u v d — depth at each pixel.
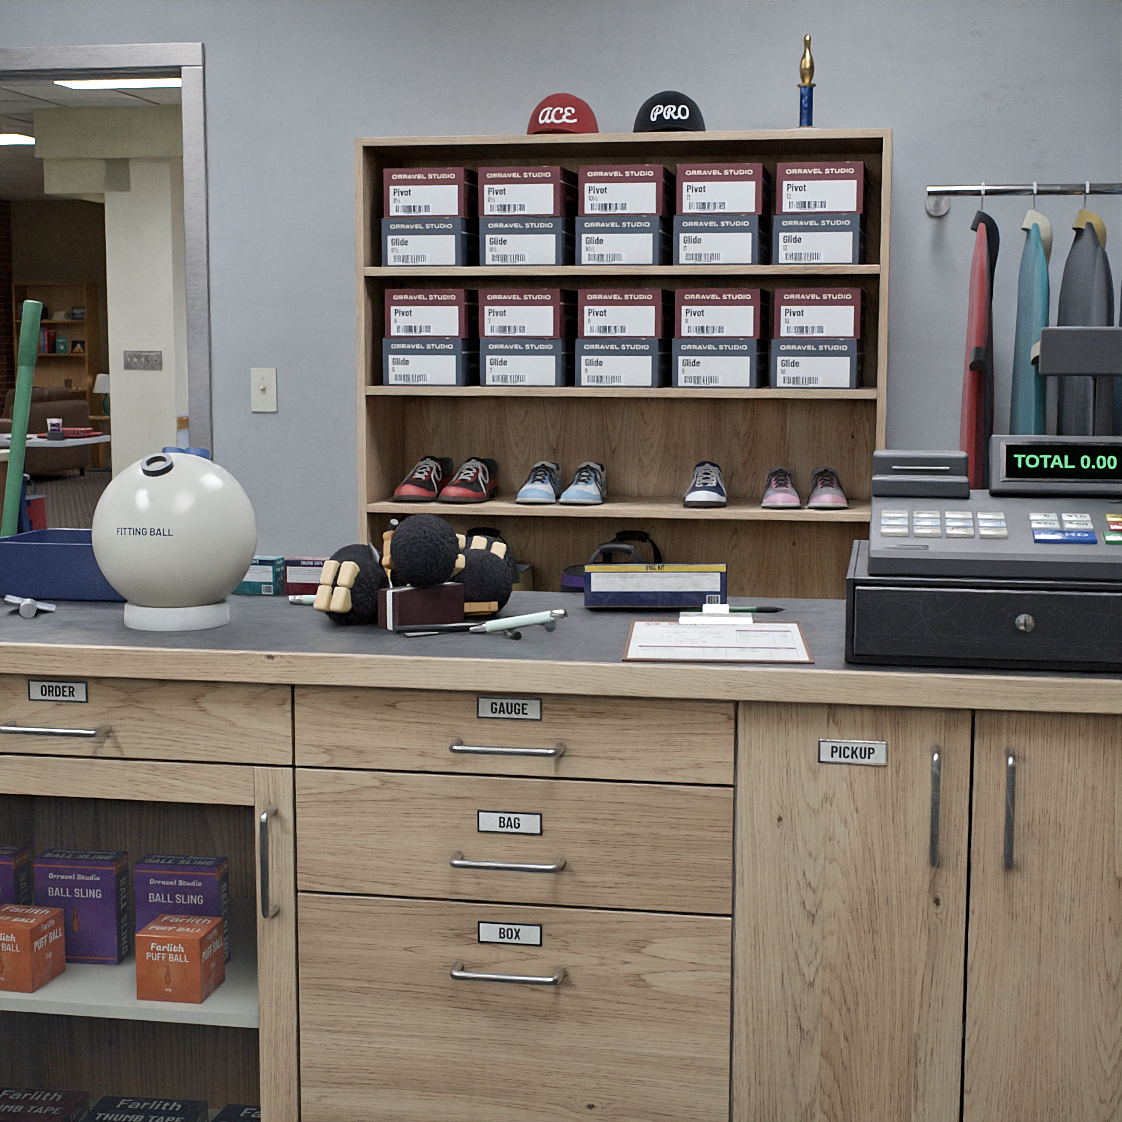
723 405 4.523
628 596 2.549
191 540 2.339
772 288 4.468
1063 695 2.061
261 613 2.541
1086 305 3.821
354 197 4.635
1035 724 2.096
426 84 4.569
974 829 2.123
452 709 2.217
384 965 2.272
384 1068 2.288
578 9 4.481
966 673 2.095
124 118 11.157
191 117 4.670
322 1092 2.307
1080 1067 2.135
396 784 2.241
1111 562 2.099
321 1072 2.304
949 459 2.391
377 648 2.255
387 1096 2.292
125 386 11.489
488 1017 2.256
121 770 2.303
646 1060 2.227
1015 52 4.315
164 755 2.290
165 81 10.043
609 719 2.184
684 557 4.586
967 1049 2.156
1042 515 2.233
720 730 2.162
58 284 18.492
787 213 4.116
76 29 4.710
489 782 2.220
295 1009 2.300
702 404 4.532
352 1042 2.292
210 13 4.643
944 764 2.120
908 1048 2.168
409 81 4.575
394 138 4.231
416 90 4.575
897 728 2.125
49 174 11.410
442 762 2.227
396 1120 2.294
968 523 2.214
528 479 4.415
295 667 2.218
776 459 4.516
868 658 2.143
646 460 4.574
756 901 2.179
